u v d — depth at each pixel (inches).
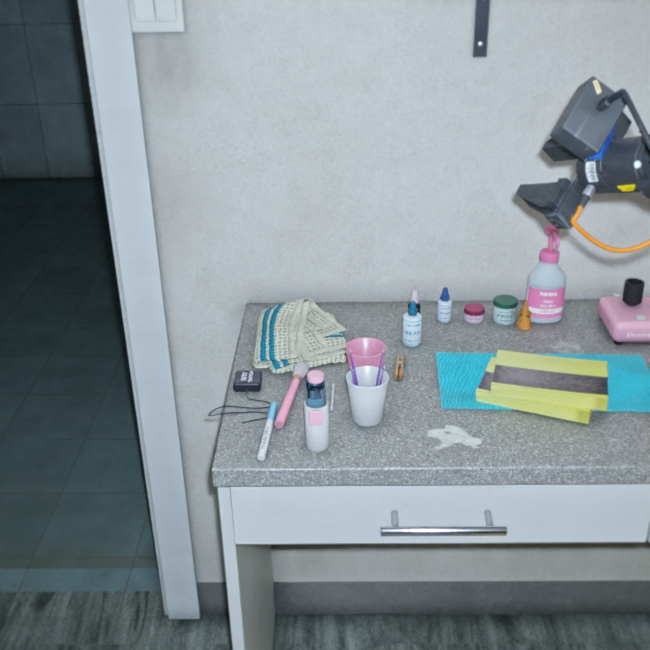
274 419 49.74
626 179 35.86
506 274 62.27
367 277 62.55
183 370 66.34
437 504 47.77
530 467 45.75
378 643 74.78
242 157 58.64
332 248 61.56
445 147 58.11
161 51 55.55
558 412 49.31
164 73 56.14
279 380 53.89
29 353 120.78
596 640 74.59
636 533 48.48
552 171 58.74
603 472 45.78
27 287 139.83
